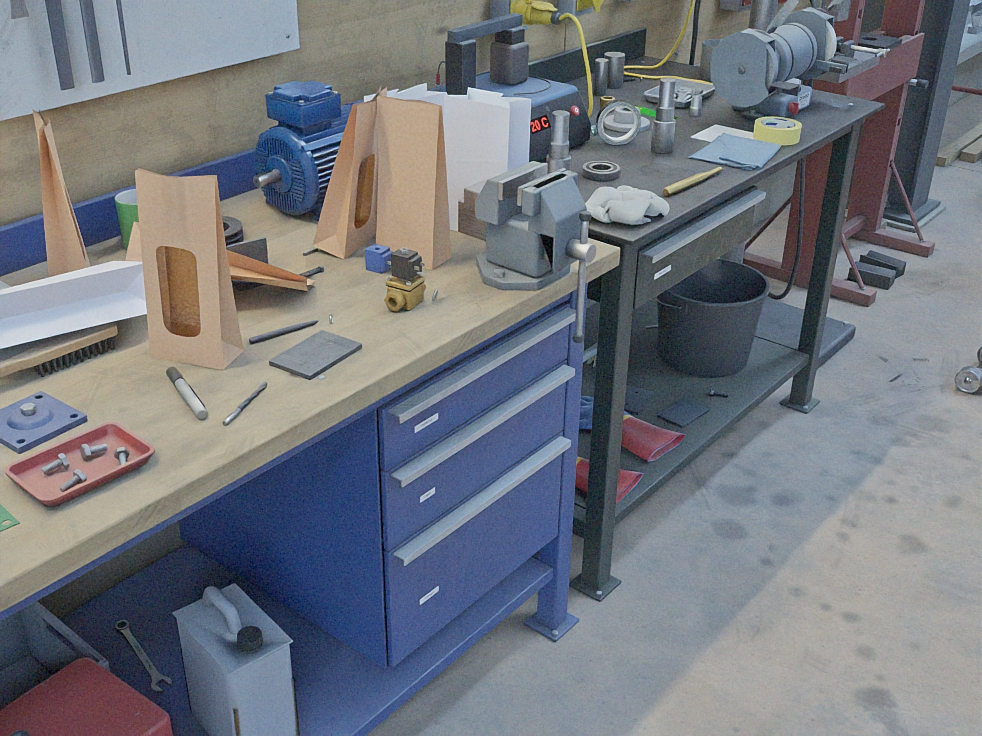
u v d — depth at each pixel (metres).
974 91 5.241
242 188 2.286
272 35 2.212
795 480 3.012
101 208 2.043
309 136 2.099
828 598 2.602
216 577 2.359
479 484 2.038
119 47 1.960
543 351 2.063
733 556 2.730
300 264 1.994
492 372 1.952
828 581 2.654
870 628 2.517
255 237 2.097
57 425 1.507
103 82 1.957
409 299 1.829
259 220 2.169
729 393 3.049
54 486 1.402
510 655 2.426
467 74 2.429
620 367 2.323
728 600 2.591
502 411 1.985
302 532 2.019
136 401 1.583
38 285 1.625
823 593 2.617
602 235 2.149
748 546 2.764
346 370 1.668
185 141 2.174
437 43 2.643
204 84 2.166
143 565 2.534
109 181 2.070
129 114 2.058
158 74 2.039
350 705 2.056
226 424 1.530
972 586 2.646
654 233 2.166
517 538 2.215
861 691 2.350
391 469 1.816
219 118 2.219
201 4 2.062
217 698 1.879
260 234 2.109
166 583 2.340
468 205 1.961
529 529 2.242
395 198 1.969
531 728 2.250
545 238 1.865
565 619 2.509
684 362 3.115
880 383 3.471
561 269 1.956
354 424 1.796
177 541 2.593
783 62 2.705
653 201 2.192
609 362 2.312
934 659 2.435
